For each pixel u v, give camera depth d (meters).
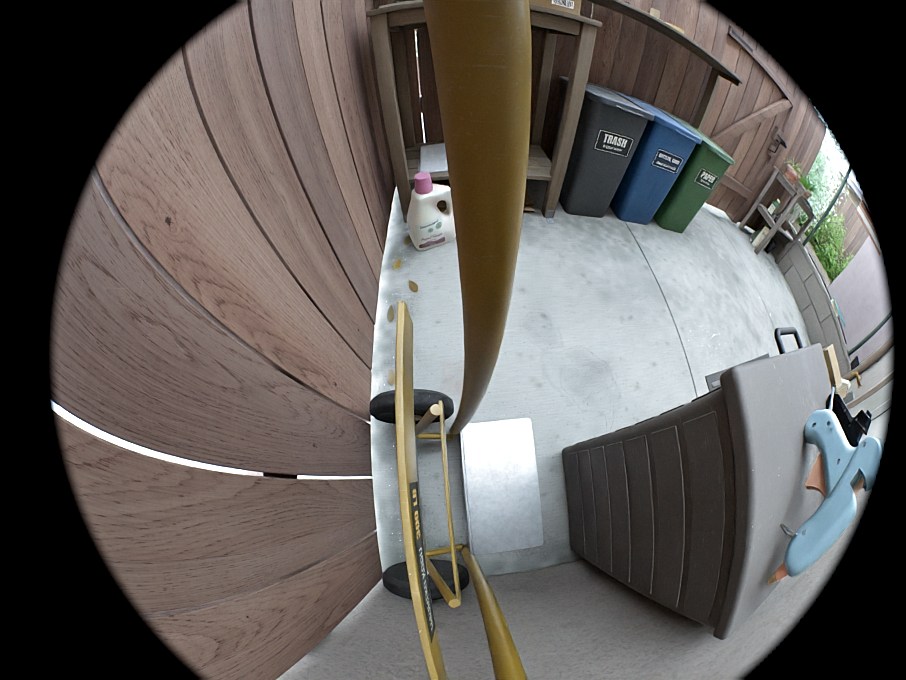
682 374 0.783
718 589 0.106
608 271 0.945
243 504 0.187
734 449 0.152
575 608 0.316
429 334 0.827
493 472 0.671
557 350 0.812
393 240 0.986
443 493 0.651
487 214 0.080
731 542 0.123
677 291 0.930
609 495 0.411
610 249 0.996
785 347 0.850
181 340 0.139
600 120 0.610
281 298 0.323
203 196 0.135
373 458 0.681
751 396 0.149
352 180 0.565
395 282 0.904
